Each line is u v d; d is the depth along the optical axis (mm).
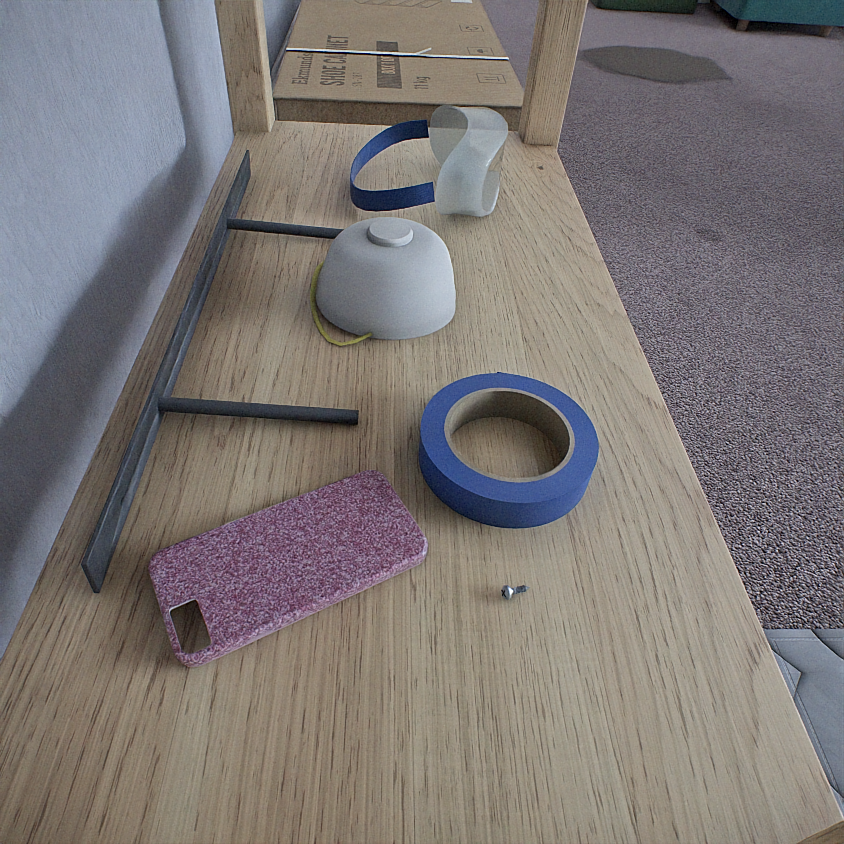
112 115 578
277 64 1383
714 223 1224
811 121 1652
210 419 429
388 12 1352
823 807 282
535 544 372
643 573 362
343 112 994
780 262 1133
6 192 419
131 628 323
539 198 686
